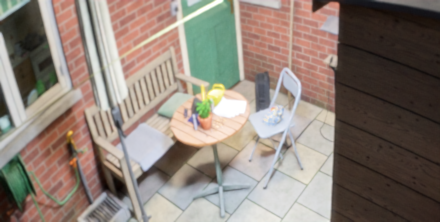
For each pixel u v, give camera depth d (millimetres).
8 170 2328
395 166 1289
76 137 2918
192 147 3997
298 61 4312
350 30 1119
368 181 1395
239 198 3494
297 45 4199
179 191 3554
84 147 3034
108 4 2773
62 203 2864
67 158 2887
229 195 3519
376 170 1347
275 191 3555
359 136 1314
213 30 4136
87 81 2849
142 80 3378
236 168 3765
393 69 1106
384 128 1237
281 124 3415
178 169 3768
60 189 2900
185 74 3962
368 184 1403
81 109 2881
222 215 3310
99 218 3191
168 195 3519
